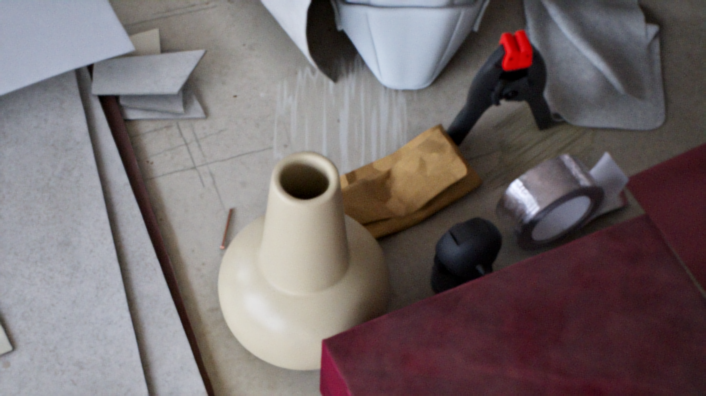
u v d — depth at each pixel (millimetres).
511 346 1209
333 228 1183
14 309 1369
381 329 1221
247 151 1465
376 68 1485
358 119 1479
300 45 1441
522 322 1220
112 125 1476
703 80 1489
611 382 1191
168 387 1329
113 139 1468
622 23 1514
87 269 1386
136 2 1561
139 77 1485
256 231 1291
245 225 1423
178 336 1354
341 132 1472
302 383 1340
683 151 1449
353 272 1263
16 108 1479
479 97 1386
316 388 1338
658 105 1474
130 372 1332
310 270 1219
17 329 1359
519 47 1331
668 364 1197
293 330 1256
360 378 1200
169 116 1483
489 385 1193
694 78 1490
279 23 1541
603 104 1471
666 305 1223
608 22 1513
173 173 1455
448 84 1497
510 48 1326
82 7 1481
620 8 1525
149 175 1455
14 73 1436
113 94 1485
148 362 1342
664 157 1446
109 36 1463
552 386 1191
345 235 1222
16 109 1478
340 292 1255
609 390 1188
